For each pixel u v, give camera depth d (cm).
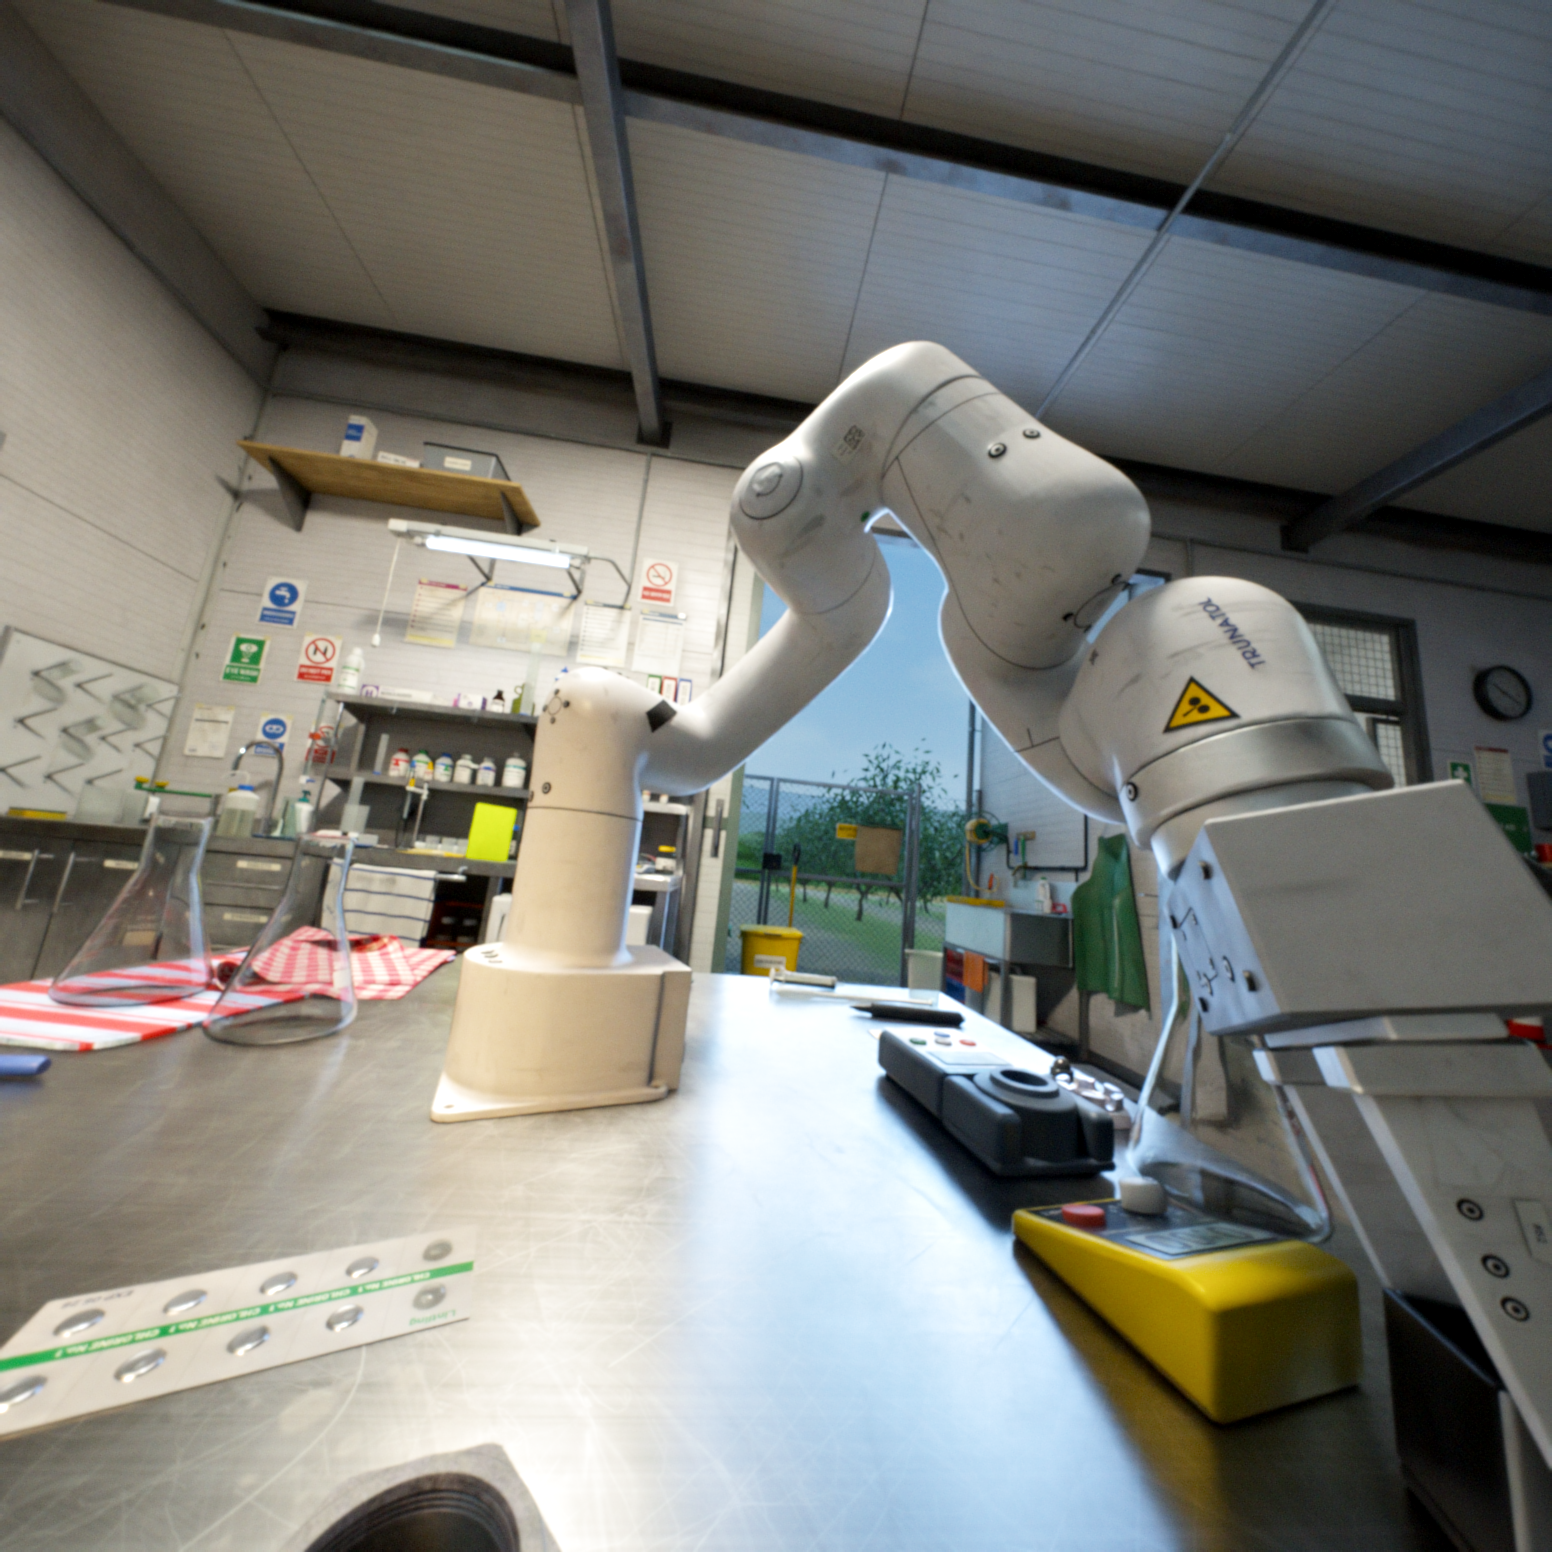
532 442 250.7
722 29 144.4
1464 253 176.3
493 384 253.3
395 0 144.8
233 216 200.2
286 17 141.7
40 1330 14.7
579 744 35.3
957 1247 21.9
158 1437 12.5
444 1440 13.0
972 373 28.0
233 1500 11.5
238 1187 21.3
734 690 46.0
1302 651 19.1
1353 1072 13.4
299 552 231.1
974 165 158.5
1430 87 142.7
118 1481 11.6
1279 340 208.2
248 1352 14.7
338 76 160.4
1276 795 17.4
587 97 141.4
